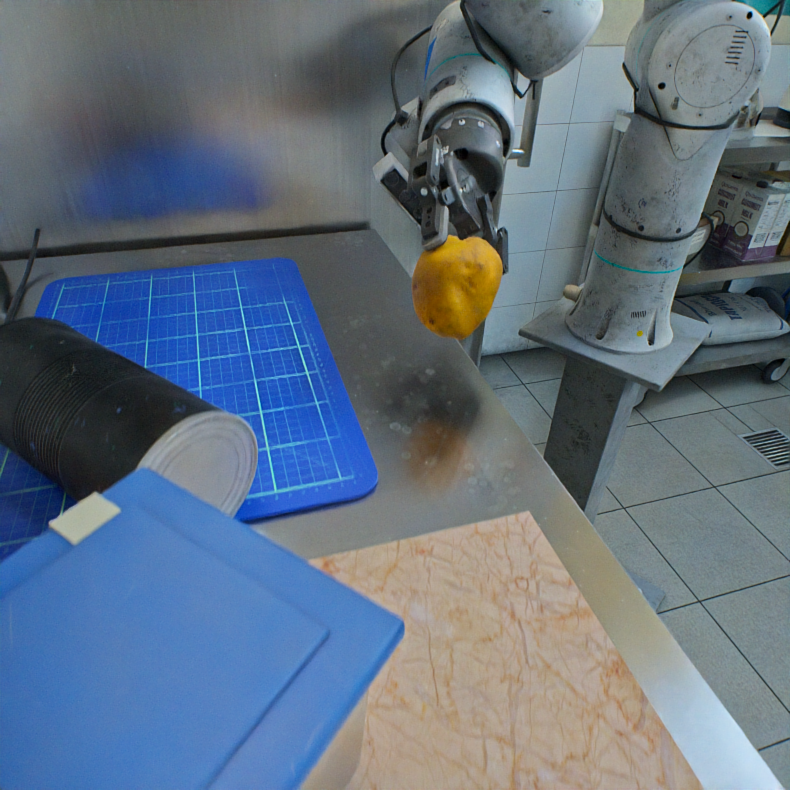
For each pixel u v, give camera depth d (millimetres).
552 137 1761
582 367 927
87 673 209
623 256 792
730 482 1678
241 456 398
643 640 355
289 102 772
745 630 1302
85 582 239
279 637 222
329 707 205
